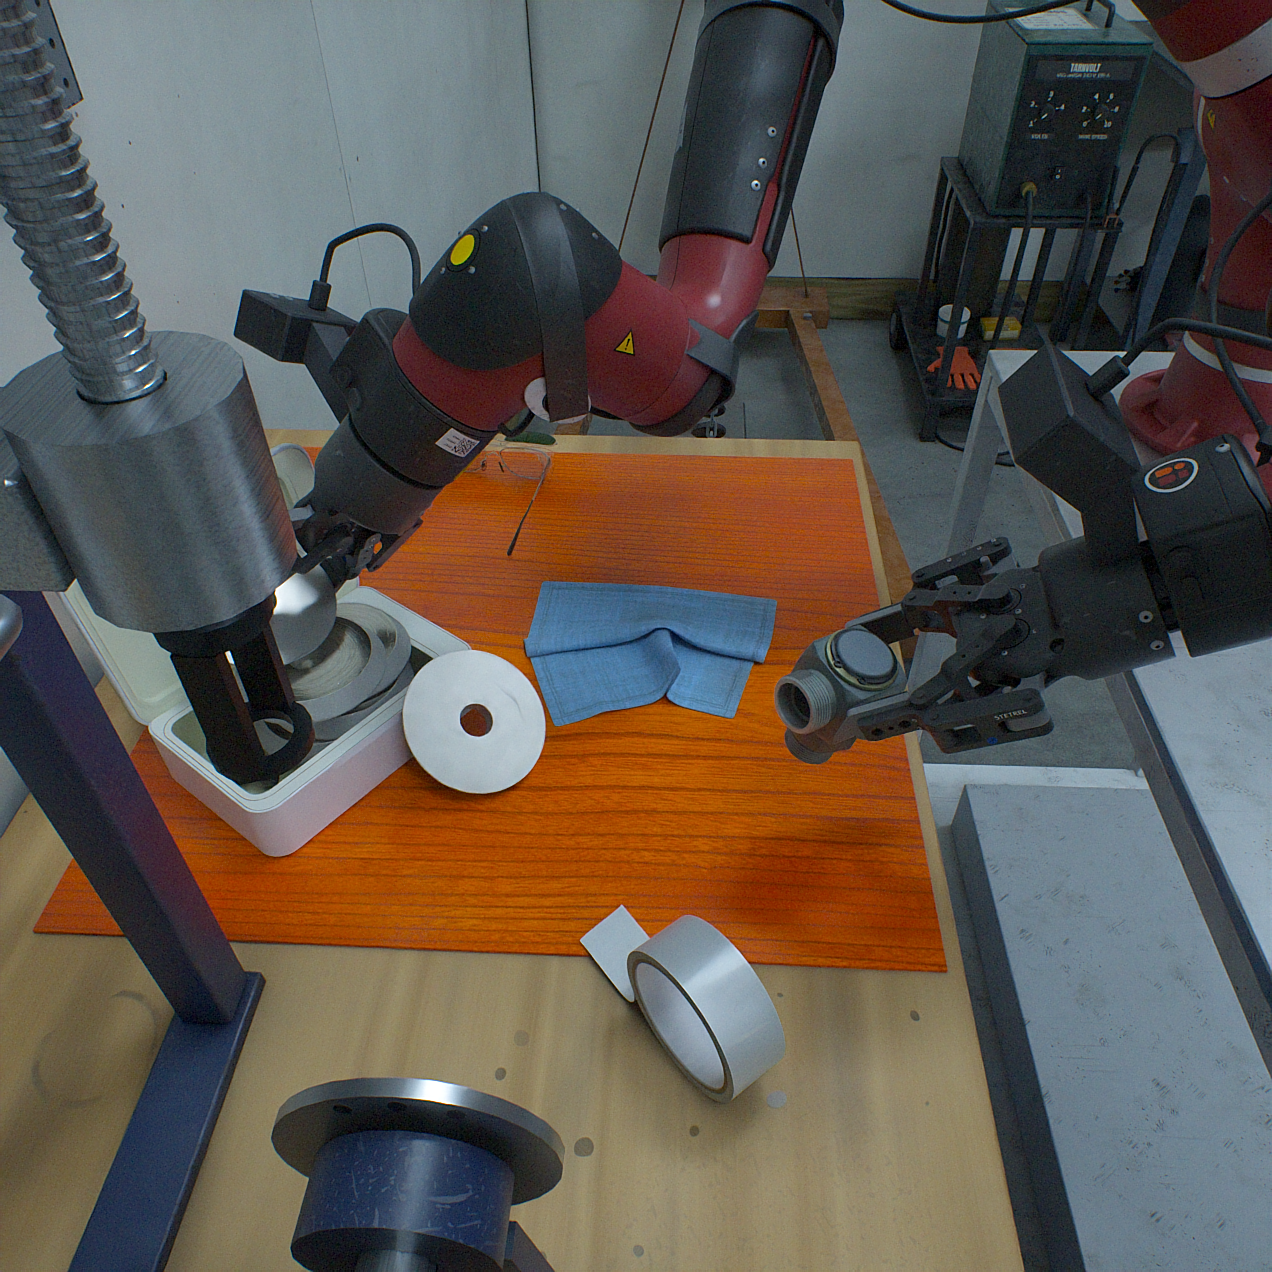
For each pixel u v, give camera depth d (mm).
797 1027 595
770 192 656
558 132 2961
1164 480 476
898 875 668
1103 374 456
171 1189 520
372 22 1475
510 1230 347
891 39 2755
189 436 213
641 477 1016
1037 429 443
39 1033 595
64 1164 541
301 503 645
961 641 556
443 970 623
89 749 435
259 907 653
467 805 713
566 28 2778
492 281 544
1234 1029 1194
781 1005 605
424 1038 591
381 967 625
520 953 631
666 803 713
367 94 1463
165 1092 557
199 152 976
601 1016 600
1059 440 436
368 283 1493
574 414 614
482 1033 593
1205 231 2635
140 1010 605
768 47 643
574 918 646
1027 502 2542
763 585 890
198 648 257
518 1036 592
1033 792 1457
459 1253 313
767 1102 563
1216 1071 1158
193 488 220
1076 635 508
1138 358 1142
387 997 610
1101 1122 1117
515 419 2793
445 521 963
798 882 664
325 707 685
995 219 2334
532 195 553
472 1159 323
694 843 688
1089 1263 1016
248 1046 588
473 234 554
